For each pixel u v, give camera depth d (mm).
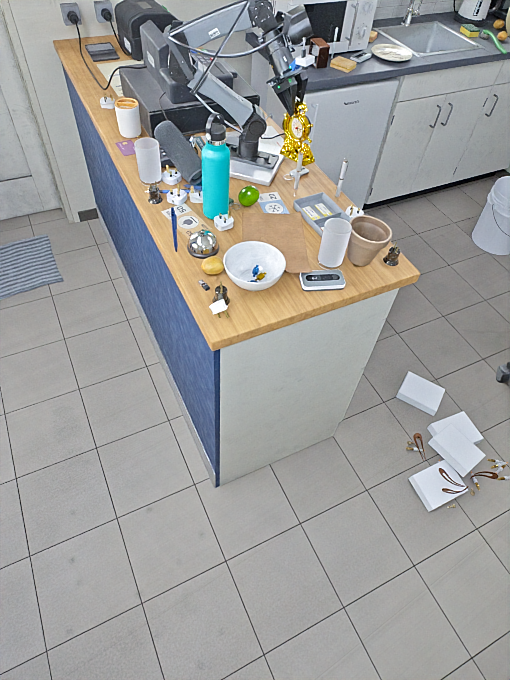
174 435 1917
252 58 2422
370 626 1536
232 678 1424
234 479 1813
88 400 1989
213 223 1297
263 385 1340
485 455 1873
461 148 2855
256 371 1261
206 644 1474
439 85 2406
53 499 1721
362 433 1980
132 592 1550
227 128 1631
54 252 2543
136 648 1455
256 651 1471
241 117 1352
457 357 2276
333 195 1421
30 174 2566
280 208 1359
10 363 2078
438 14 2729
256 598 1564
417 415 2054
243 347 1143
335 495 1804
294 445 1835
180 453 1867
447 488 1772
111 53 1949
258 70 2404
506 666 1492
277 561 1641
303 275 1163
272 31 1202
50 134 2296
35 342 2159
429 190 3138
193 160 1348
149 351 2171
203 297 1118
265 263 1173
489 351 2314
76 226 2691
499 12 2731
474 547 1717
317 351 1334
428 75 2325
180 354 1559
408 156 2695
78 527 1666
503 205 2574
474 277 2651
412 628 1541
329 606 1565
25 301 2310
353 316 1277
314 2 1999
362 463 1895
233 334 1054
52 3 1925
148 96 1517
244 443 1593
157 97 1517
